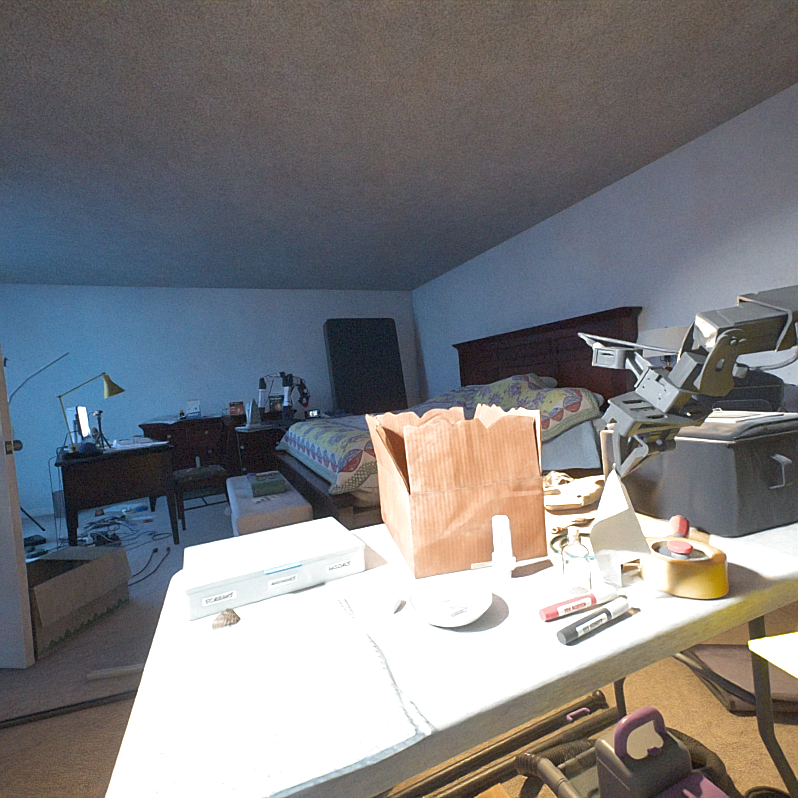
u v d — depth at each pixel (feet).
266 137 7.200
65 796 3.930
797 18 5.730
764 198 7.548
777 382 6.550
